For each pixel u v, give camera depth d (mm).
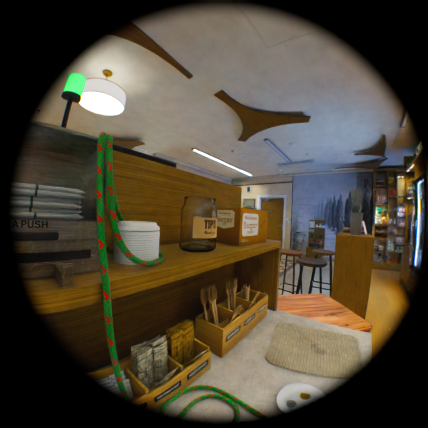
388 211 4527
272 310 733
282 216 6788
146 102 2595
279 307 1079
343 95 2133
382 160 4020
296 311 1027
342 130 3064
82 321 349
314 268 2549
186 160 5554
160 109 2794
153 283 275
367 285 1448
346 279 1554
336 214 5593
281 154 4515
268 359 447
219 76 2036
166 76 2046
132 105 2666
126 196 433
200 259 372
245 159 5181
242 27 1368
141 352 320
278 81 2049
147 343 354
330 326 604
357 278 1501
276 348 492
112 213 236
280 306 1092
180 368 348
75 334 334
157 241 345
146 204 477
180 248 480
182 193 576
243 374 400
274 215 6971
